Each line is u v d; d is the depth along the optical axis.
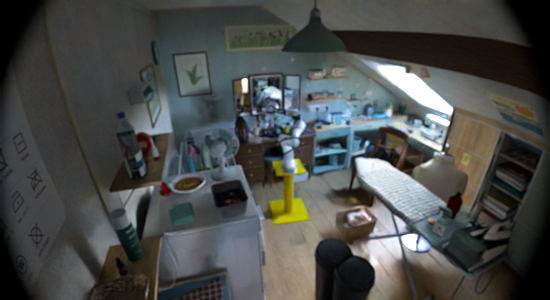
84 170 0.806
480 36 1.102
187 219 1.250
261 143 3.240
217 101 3.311
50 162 0.613
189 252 1.263
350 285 1.581
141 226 1.340
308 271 2.351
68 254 0.620
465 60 1.224
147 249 0.881
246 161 3.317
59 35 0.704
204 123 3.391
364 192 3.470
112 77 1.214
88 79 0.922
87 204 0.789
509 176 2.200
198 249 1.271
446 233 1.547
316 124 3.598
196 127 3.383
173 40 2.834
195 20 2.808
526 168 1.989
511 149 2.193
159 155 1.263
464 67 1.239
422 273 2.244
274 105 3.104
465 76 1.698
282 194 3.480
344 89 3.789
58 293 0.527
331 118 3.795
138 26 1.944
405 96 3.729
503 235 1.273
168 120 3.038
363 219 2.732
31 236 0.477
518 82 0.972
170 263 1.260
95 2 1.030
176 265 1.201
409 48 1.588
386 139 3.894
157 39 2.776
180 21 2.765
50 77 0.648
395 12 1.408
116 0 1.368
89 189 0.821
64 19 0.735
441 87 2.292
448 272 2.221
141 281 0.718
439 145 3.056
